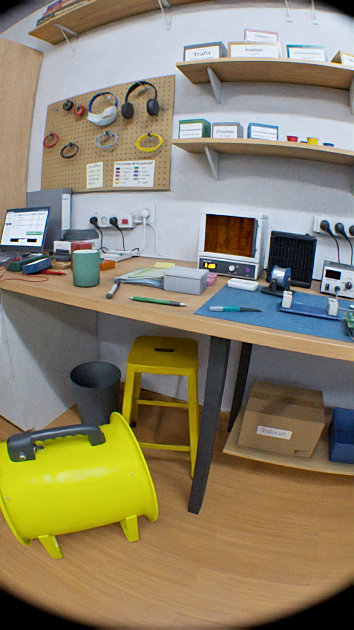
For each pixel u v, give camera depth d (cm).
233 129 90.9
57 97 131.8
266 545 71.1
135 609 47.9
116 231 138.6
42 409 123.2
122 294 76.3
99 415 122.1
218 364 67.3
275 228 109.9
